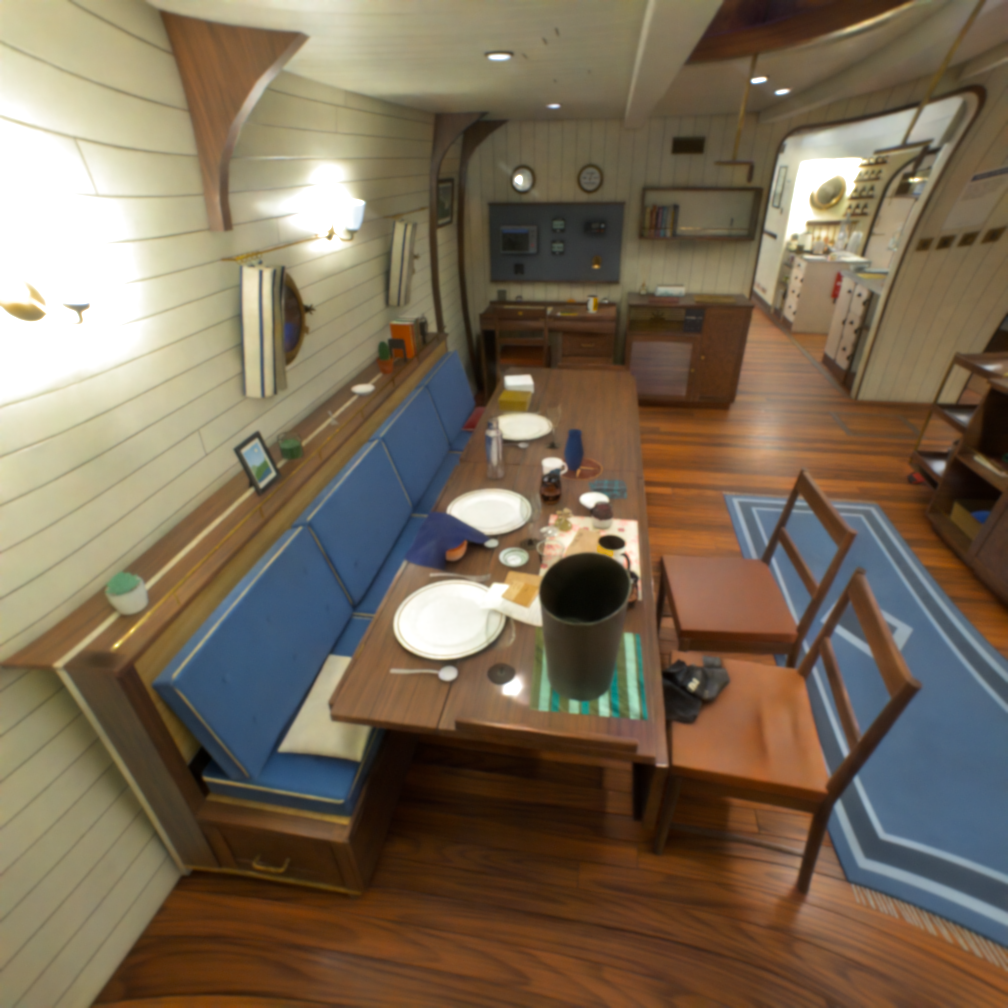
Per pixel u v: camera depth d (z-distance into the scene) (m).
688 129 4.178
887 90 3.956
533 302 4.850
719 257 4.590
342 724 1.591
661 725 1.341
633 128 4.232
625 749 1.240
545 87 2.430
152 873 1.657
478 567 1.825
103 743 1.514
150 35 1.489
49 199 1.288
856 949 1.583
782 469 3.903
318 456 2.142
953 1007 1.551
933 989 1.563
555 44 1.574
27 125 1.256
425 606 1.663
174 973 1.573
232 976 1.546
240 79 1.539
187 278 1.693
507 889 1.675
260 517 1.777
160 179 1.536
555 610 1.415
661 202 4.444
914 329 4.621
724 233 4.482
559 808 1.889
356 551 2.148
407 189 3.402
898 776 1.958
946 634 2.526
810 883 1.684
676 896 1.650
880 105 3.987
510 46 1.583
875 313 4.687
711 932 1.579
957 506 3.082
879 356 4.770
